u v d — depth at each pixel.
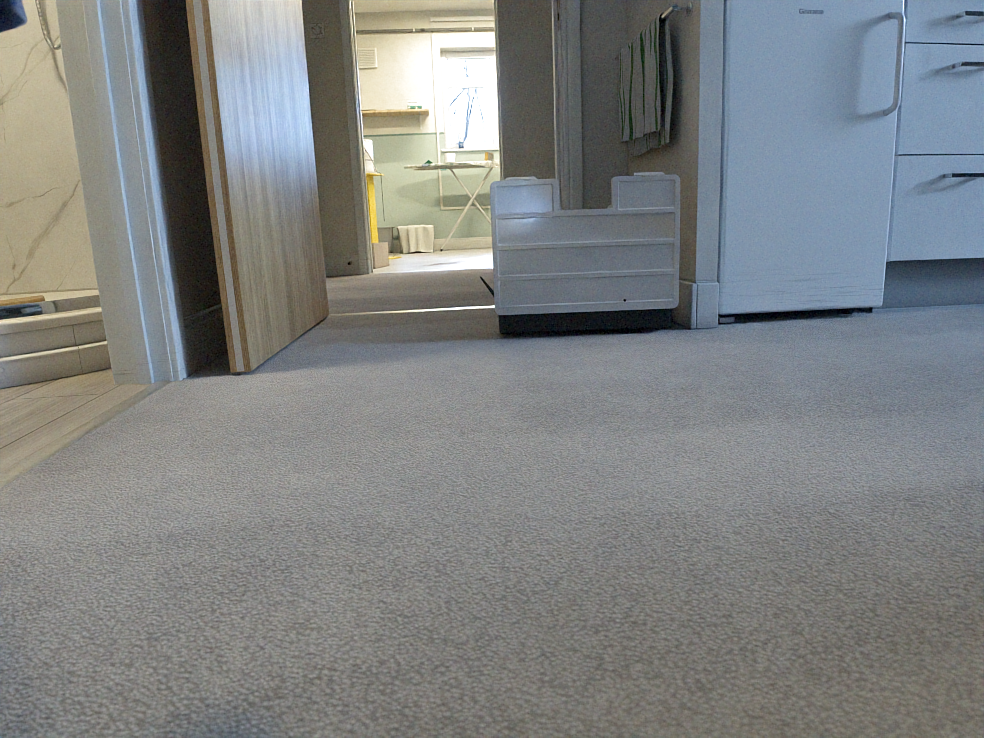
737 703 0.397
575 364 1.346
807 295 1.737
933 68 1.647
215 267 1.647
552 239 1.581
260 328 1.449
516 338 1.666
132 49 1.199
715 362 1.313
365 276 3.910
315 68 3.818
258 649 0.469
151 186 1.258
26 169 1.980
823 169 1.663
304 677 0.437
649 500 0.692
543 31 3.777
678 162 1.740
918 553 0.557
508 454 0.847
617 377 1.224
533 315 1.647
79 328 1.447
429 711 0.403
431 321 2.012
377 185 7.064
